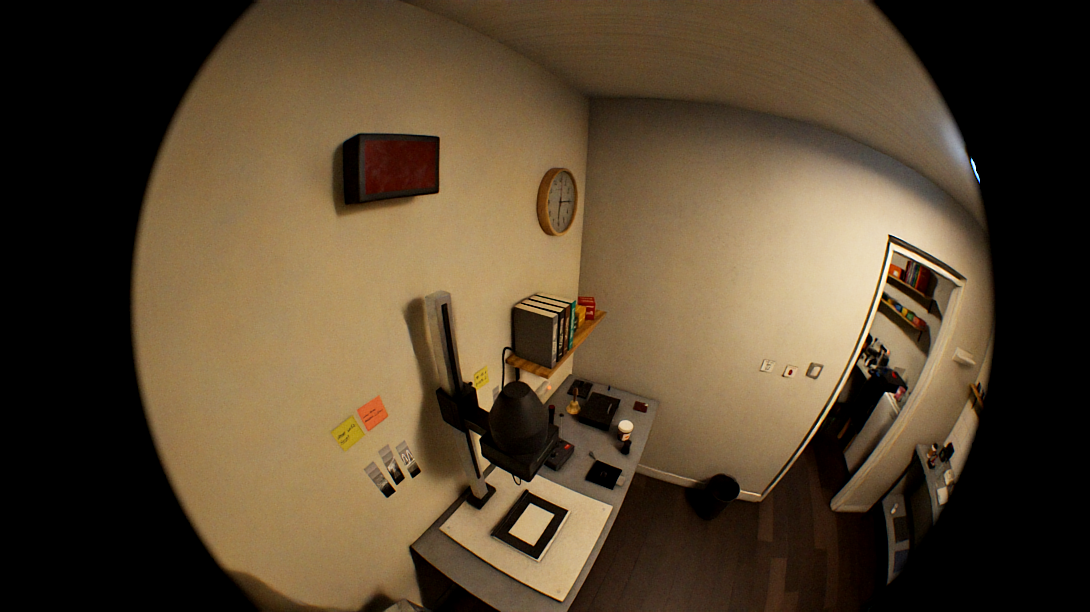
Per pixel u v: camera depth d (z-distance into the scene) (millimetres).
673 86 914
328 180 398
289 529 326
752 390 1373
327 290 455
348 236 475
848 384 2254
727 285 1284
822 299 1049
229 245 245
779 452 1379
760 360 1306
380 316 592
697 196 1214
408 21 378
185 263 162
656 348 1580
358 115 401
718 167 1118
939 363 632
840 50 257
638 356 1650
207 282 213
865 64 234
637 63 757
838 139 761
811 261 1032
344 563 458
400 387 679
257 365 321
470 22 498
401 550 693
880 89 275
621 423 1348
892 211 703
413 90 488
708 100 979
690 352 1490
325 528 430
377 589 555
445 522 851
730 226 1187
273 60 182
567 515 935
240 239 264
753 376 1349
